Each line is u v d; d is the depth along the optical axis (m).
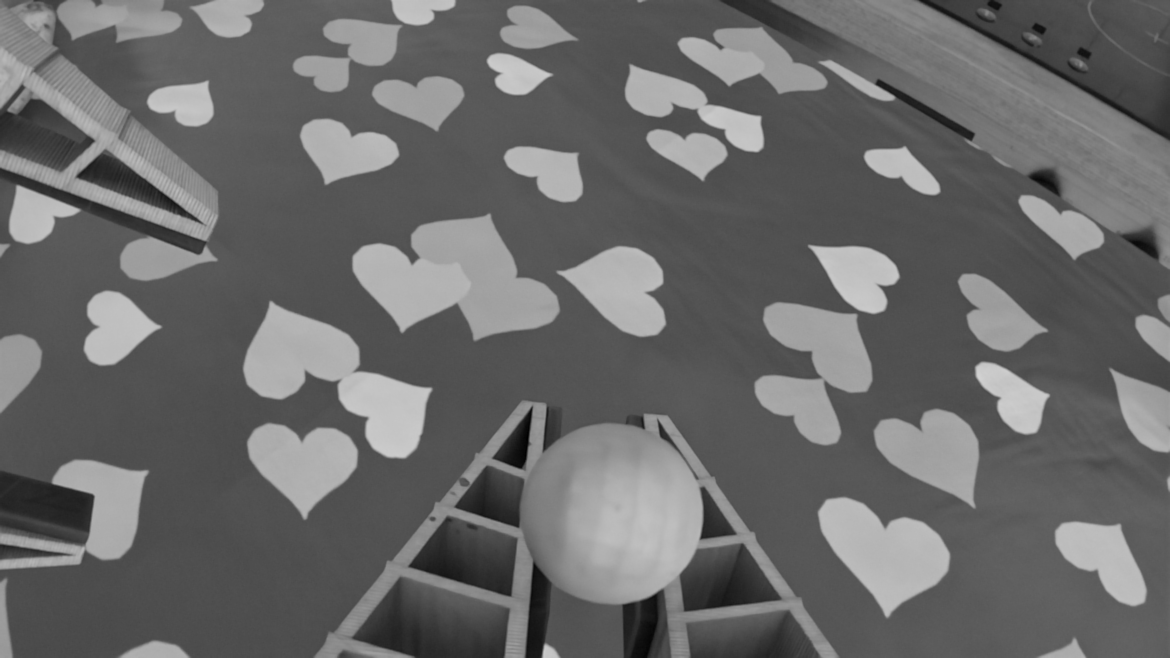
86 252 0.352
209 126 0.413
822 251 0.404
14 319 0.325
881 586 0.296
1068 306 0.401
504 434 0.090
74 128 0.403
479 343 0.346
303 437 0.309
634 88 0.469
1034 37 0.612
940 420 0.347
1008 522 0.318
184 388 0.316
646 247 0.391
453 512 0.076
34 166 0.066
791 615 0.068
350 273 0.362
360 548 0.285
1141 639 0.289
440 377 0.334
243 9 0.485
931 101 0.648
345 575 0.278
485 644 0.069
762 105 0.474
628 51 0.493
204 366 0.323
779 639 0.070
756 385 0.348
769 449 0.329
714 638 0.068
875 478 0.326
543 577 0.073
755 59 0.504
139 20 0.469
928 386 0.358
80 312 0.331
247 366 0.326
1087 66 0.600
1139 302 0.411
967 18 0.616
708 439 0.329
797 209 0.421
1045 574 0.304
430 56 0.469
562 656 0.269
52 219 0.362
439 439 0.316
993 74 0.576
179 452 0.298
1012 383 0.365
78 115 0.066
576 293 0.369
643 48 0.497
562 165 0.421
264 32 0.470
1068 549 0.312
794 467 0.325
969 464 0.334
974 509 0.321
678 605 0.068
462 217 0.390
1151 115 0.568
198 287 0.348
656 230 0.399
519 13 0.507
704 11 0.534
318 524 0.288
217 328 0.335
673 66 0.488
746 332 0.366
